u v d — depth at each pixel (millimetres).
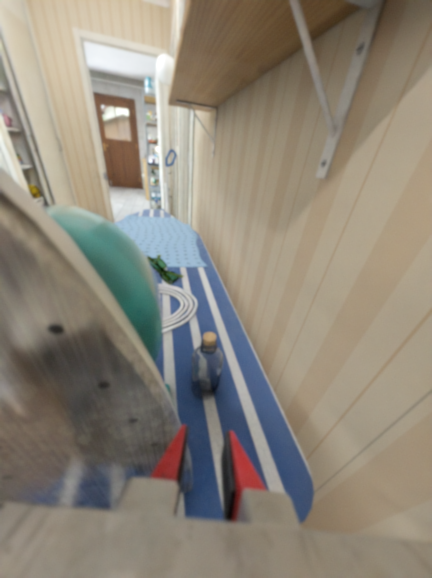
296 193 297
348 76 204
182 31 271
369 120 190
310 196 270
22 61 2031
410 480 171
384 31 174
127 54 3798
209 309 445
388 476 188
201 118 917
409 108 159
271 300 383
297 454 239
